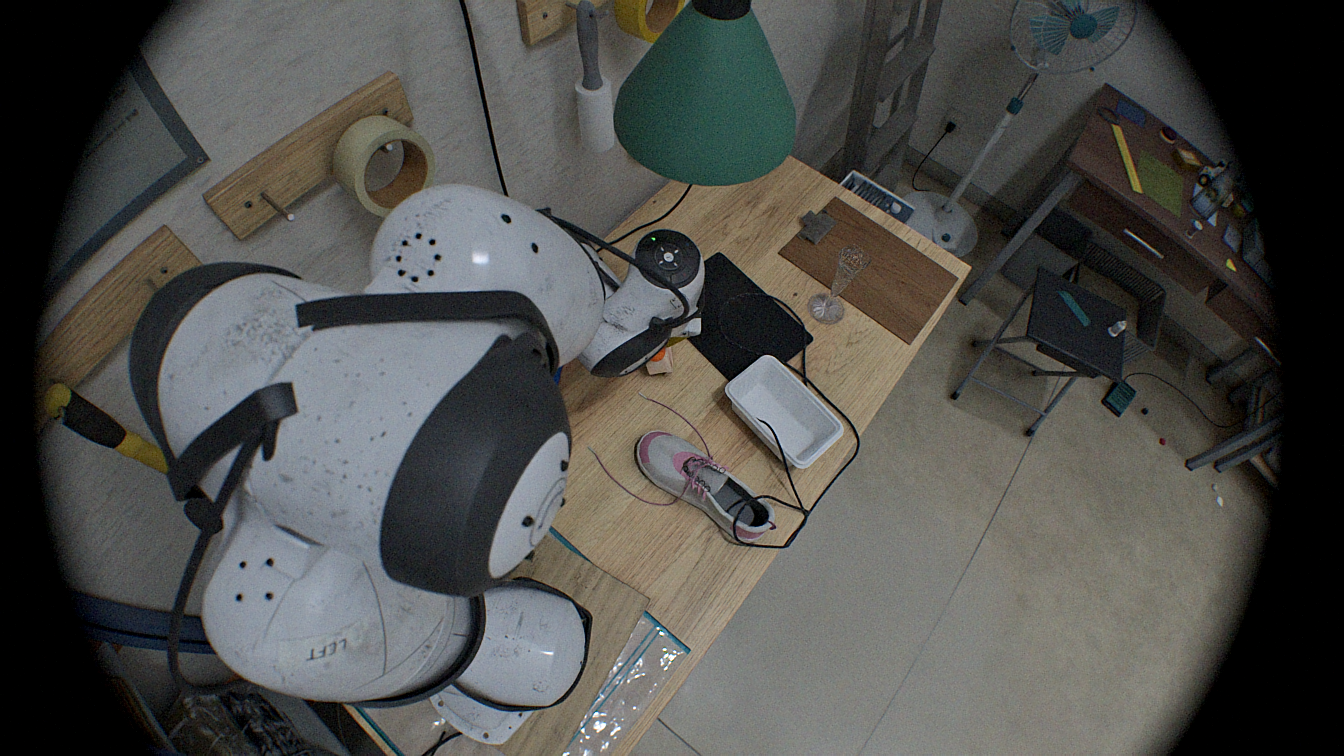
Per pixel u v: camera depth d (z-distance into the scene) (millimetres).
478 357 227
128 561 631
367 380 201
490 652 441
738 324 1058
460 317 243
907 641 1564
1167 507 1773
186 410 203
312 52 480
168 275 477
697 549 876
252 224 523
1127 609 1615
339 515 197
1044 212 1625
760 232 1167
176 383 204
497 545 208
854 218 1193
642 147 414
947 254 1169
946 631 1579
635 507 900
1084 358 1475
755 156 409
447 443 194
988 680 1519
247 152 489
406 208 265
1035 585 1645
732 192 1213
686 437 958
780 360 1022
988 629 1584
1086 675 1525
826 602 1606
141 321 213
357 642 241
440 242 256
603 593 829
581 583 833
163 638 733
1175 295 1975
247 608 219
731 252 1140
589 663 785
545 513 225
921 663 1538
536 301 290
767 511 838
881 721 1467
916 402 1908
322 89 513
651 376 1006
